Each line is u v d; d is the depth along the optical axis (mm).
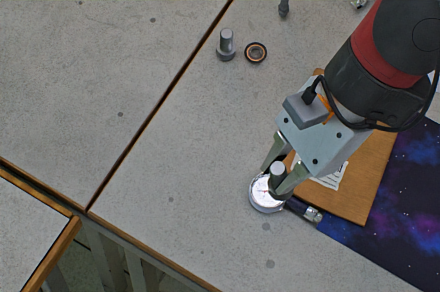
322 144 1322
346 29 1857
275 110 1810
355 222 1743
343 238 1742
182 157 1782
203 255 1733
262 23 1858
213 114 1806
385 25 1209
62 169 1773
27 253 1729
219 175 1774
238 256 1733
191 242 1739
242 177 1773
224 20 1859
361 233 1745
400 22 1197
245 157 1784
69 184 1765
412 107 1273
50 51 1836
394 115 1283
